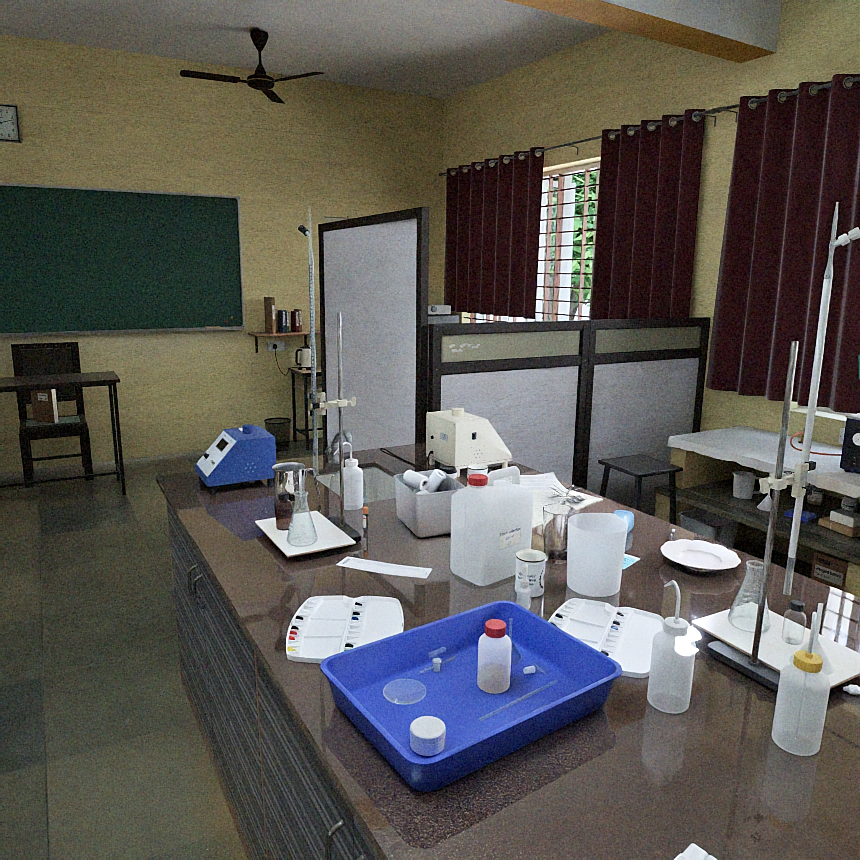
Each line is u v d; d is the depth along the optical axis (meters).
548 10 3.405
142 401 6.217
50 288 5.662
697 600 1.658
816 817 0.978
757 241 4.033
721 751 1.121
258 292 6.554
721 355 4.363
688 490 4.019
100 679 2.832
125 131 5.728
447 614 1.579
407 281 3.560
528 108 5.955
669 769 1.079
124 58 5.618
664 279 4.740
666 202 4.633
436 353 3.469
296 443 6.898
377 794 1.022
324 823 1.240
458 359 3.566
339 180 6.737
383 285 3.809
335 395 4.601
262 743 1.614
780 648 1.386
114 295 5.917
